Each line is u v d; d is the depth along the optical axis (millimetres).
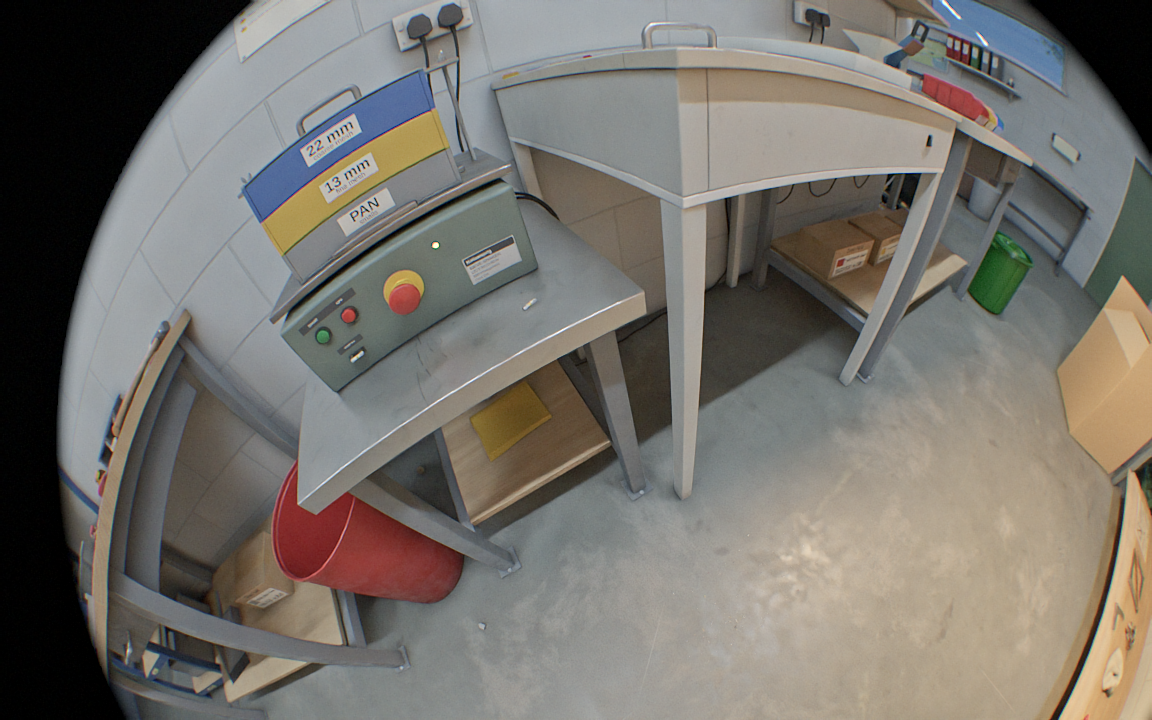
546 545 886
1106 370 550
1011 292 1025
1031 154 1152
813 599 751
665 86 188
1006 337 1105
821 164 300
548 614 797
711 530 867
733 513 882
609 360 507
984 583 665
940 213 509
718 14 453
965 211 1872
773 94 208
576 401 852
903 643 650
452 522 623
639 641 751
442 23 253
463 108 465
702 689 681
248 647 288
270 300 476
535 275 433
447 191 311
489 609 810
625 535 882
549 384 888
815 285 1030
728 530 862
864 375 1032
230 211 265
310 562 536
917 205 501
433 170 289
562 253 455
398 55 284
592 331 395
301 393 685
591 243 921
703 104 200
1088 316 1206
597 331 399
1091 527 598
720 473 940
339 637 589
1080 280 1402
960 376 1018
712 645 730
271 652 339
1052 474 757
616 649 745
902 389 1013
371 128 204
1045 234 1460
